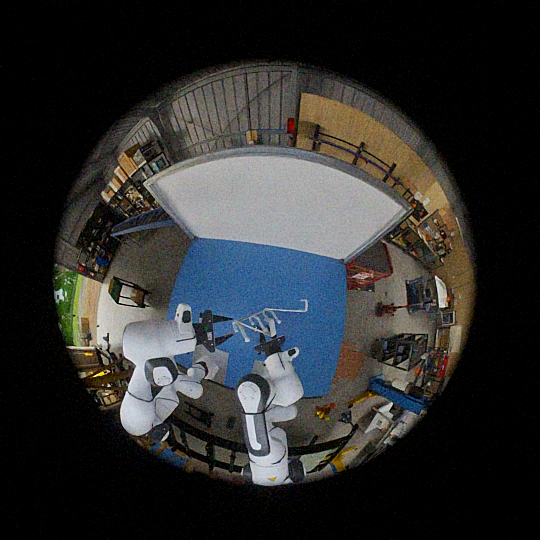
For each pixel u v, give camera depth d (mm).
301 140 1092
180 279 904
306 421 872
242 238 962
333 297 827
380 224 423
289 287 866
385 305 1468
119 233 1307
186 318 212
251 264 935
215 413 958
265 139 1297
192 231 945
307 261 935
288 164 329
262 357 696
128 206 1910
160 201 502
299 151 244
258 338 746
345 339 1429
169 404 167
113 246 2175
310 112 530
